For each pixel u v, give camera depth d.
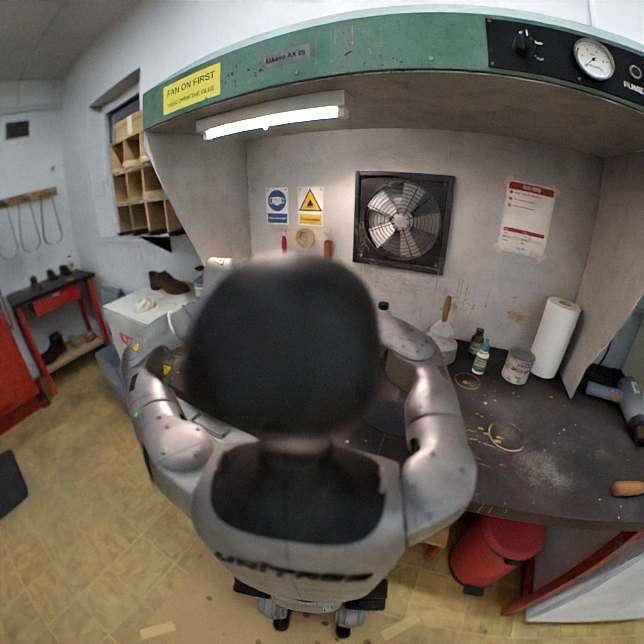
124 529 0.993
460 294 0.849
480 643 0.551
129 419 1.673
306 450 0.192
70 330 2.255
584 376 0.670
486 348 0.698
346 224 0.927
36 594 0.516
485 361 0.710
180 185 0.756
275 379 0.107
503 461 0.467
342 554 0.181
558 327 0.629
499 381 0.699
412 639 0.635
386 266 0.910
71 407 1.691
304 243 0.989
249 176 1.006
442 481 0.215
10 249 1.558
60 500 1.023
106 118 1.484
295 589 0.246
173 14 0.848
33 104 1.262
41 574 0.617
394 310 0.977
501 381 0.698
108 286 1.850
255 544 0.189
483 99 0.383
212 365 0.112
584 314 0.607
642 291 0.351
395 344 0.364
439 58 0.296
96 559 0.810
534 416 0.566
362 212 0.885
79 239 2.063
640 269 0.359
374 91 0.434
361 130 0.771
